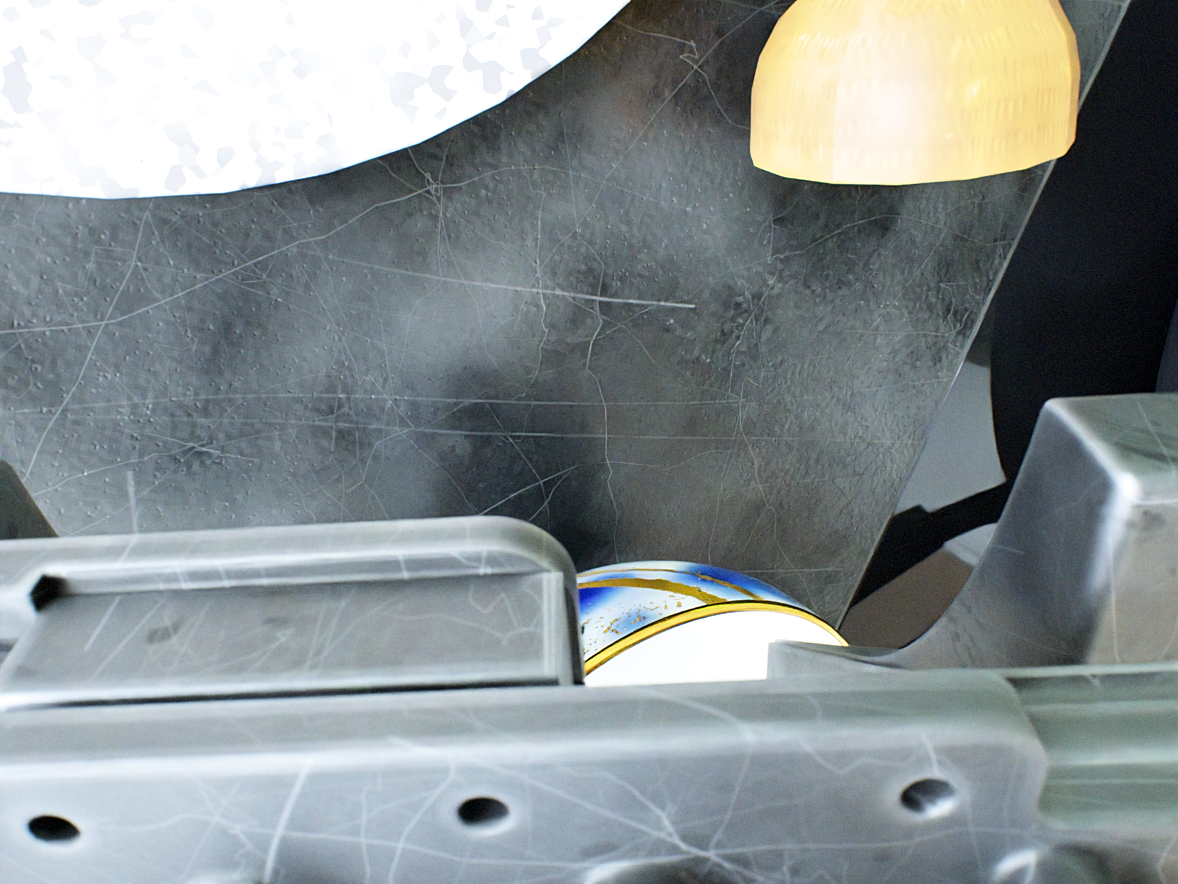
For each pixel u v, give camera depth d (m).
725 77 0.186
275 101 0.135
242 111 0.133
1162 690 0.051
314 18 0.133
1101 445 0.059
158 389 0.158
